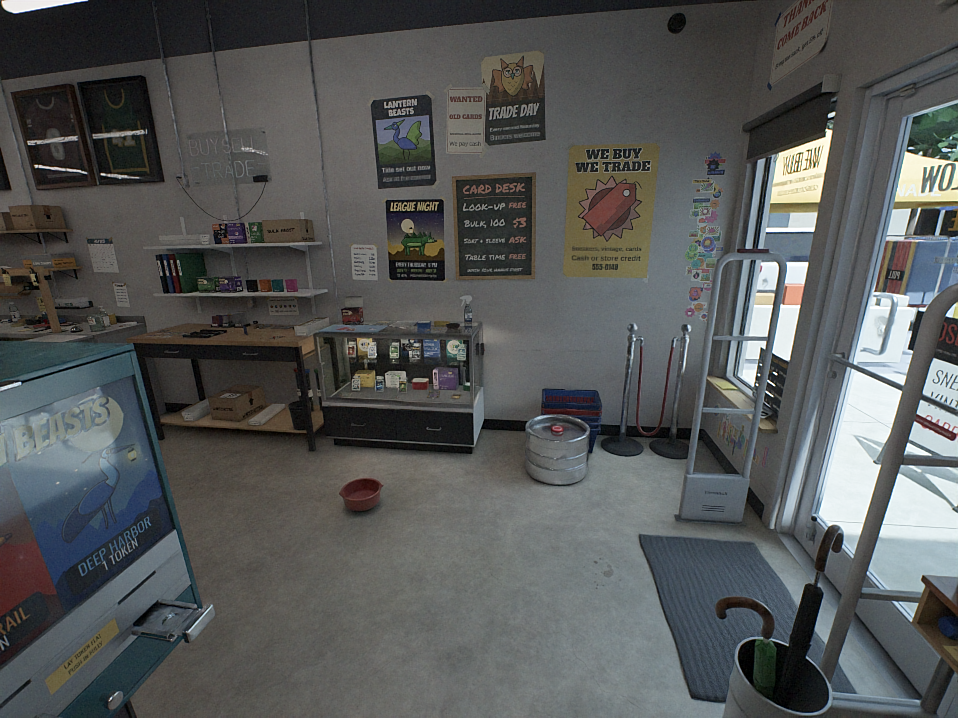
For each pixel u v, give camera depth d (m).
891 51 1.565
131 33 3.217
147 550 0.766
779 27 2.367
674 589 1.985
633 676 1.604
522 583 2.057
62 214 3.763
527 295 3.322
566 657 1.686
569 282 3.244
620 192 3.010
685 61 2.727
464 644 1.750
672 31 2.675
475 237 3.248
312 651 1.727
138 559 0.736
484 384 3.591
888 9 1.577
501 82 2.928
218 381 4.006
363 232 3.383
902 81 1.565
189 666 1.664
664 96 2.802
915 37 1.456
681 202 2.968
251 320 3.765
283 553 2.279
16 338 3.716
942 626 0.986
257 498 2.770
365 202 3.312
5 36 3.376
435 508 2.642
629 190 2.997
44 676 0.588
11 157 3.682
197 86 3.256
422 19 2.893
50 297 3.509
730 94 2.740
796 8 2.196
